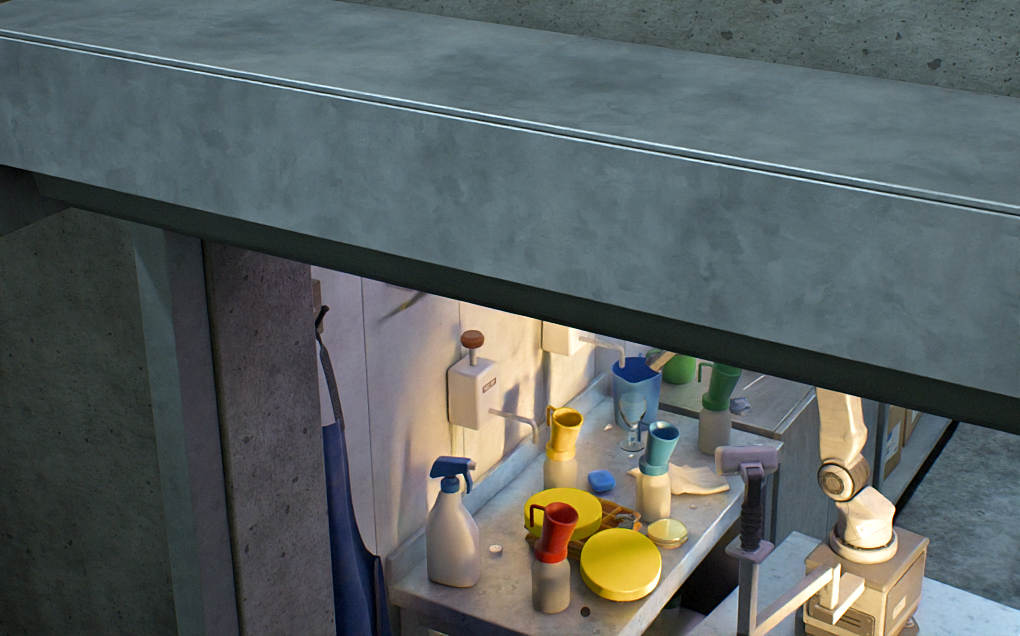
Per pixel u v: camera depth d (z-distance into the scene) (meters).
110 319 1.565
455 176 1.032
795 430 3.534
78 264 1.562
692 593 3.718
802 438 3.591
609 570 2.872
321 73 1.089
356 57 1.126
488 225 1.032
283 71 1.094
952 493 4.883
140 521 1.649
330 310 2.611
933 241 0.878
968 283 0.875
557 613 2.840
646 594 2.866
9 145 1.247
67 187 1.282
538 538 3.013
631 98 1.031
